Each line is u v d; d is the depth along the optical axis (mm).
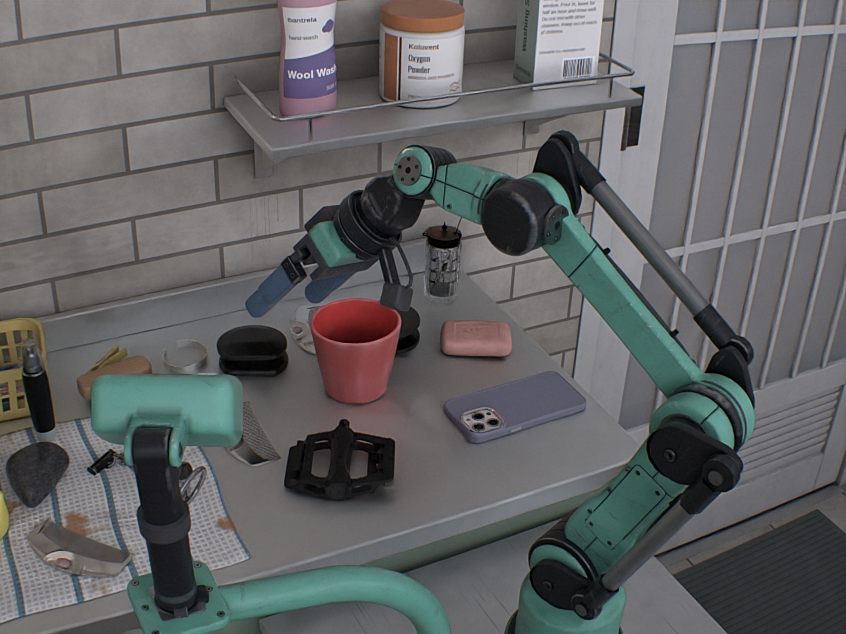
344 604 1100
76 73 1212
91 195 1299
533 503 1174
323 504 1137
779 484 2370
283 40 1209
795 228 1948
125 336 1402
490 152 1539
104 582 1017
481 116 1275
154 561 661
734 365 743
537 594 871
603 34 1522
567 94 1356
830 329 2171
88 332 1374
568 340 1803
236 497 1140
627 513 800
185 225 1380
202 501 1128
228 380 656
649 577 1143
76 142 1255
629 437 1251
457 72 1287
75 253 1328
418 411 1284
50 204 1279
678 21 1594
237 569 1047
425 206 1536
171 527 642
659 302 1887
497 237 776
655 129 1668
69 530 1075
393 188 837
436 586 1127
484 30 1433
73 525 1085
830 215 1979
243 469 1181
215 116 1323
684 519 710
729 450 682
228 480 1164
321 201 1455
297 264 866
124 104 1260
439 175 810
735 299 1981
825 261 2055
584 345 1821
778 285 2021
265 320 1448
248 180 1389
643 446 764
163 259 1390
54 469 1122
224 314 1457
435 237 1454
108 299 1382
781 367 2160
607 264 766
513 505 1160
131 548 1061
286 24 1191
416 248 1546
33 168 1246
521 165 1576
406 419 1270
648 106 1638
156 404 645
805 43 1738
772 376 2161
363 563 1101
